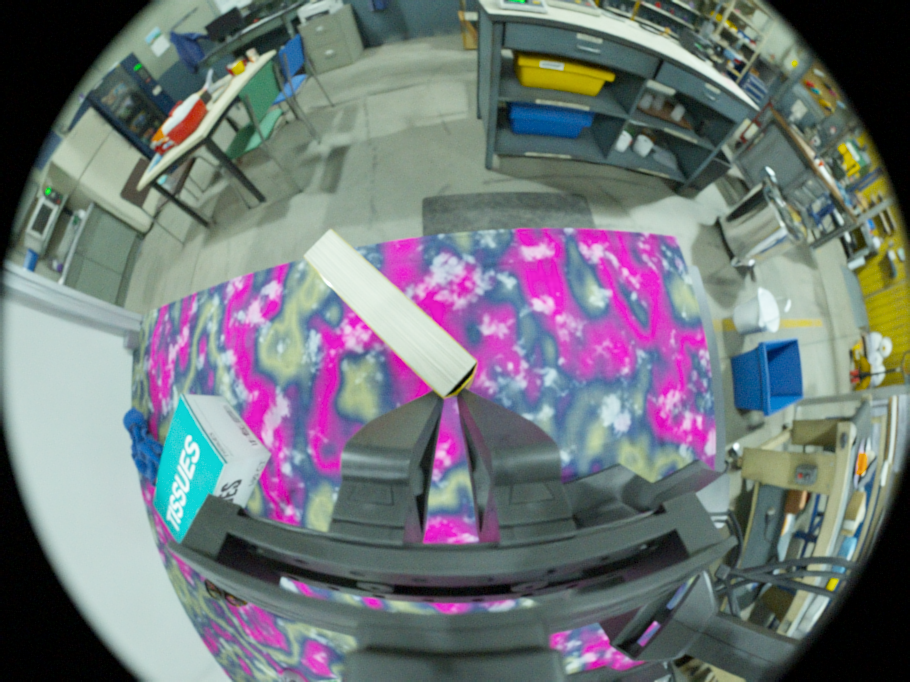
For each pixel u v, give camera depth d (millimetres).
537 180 1329
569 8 475
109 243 1009
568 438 281
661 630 94
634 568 59
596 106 849
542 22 456
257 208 1388
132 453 253
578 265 315
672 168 1190
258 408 296
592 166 1351
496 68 708
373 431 79
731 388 1085
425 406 107
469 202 1298
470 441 115
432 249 324
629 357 293
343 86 1645
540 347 299
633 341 297
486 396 292
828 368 1015
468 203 1297
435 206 1300
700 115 816
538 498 63
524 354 298
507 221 1271
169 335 323
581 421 283
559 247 320
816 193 602
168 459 201
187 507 190
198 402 237
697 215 1288
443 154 1383
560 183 1324
